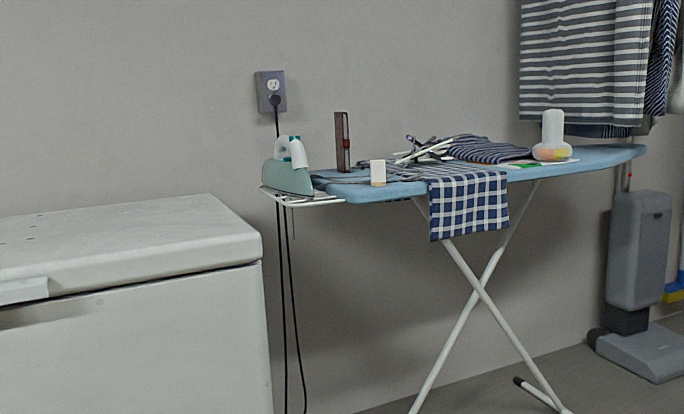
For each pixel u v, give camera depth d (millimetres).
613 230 2037
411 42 1664
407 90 1688
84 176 1355
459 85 1764
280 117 1536
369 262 1744
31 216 1192
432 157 1452
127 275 880
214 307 955
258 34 1468
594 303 2226
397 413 1813
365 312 1773
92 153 1353
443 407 1834
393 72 1657
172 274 915
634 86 1388
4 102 1257
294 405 1726
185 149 1444
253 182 1538
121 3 1319
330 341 1738
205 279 939
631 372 1993
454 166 1406
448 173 1299
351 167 1490
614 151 1560
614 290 2068
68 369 872
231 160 1500
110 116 1355
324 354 1737
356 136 1644
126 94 1361
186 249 913
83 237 982
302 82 1544
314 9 1520
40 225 1098
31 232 1041
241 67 1466
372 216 1718
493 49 1793
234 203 1526
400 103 1686
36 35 1259
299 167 1198
